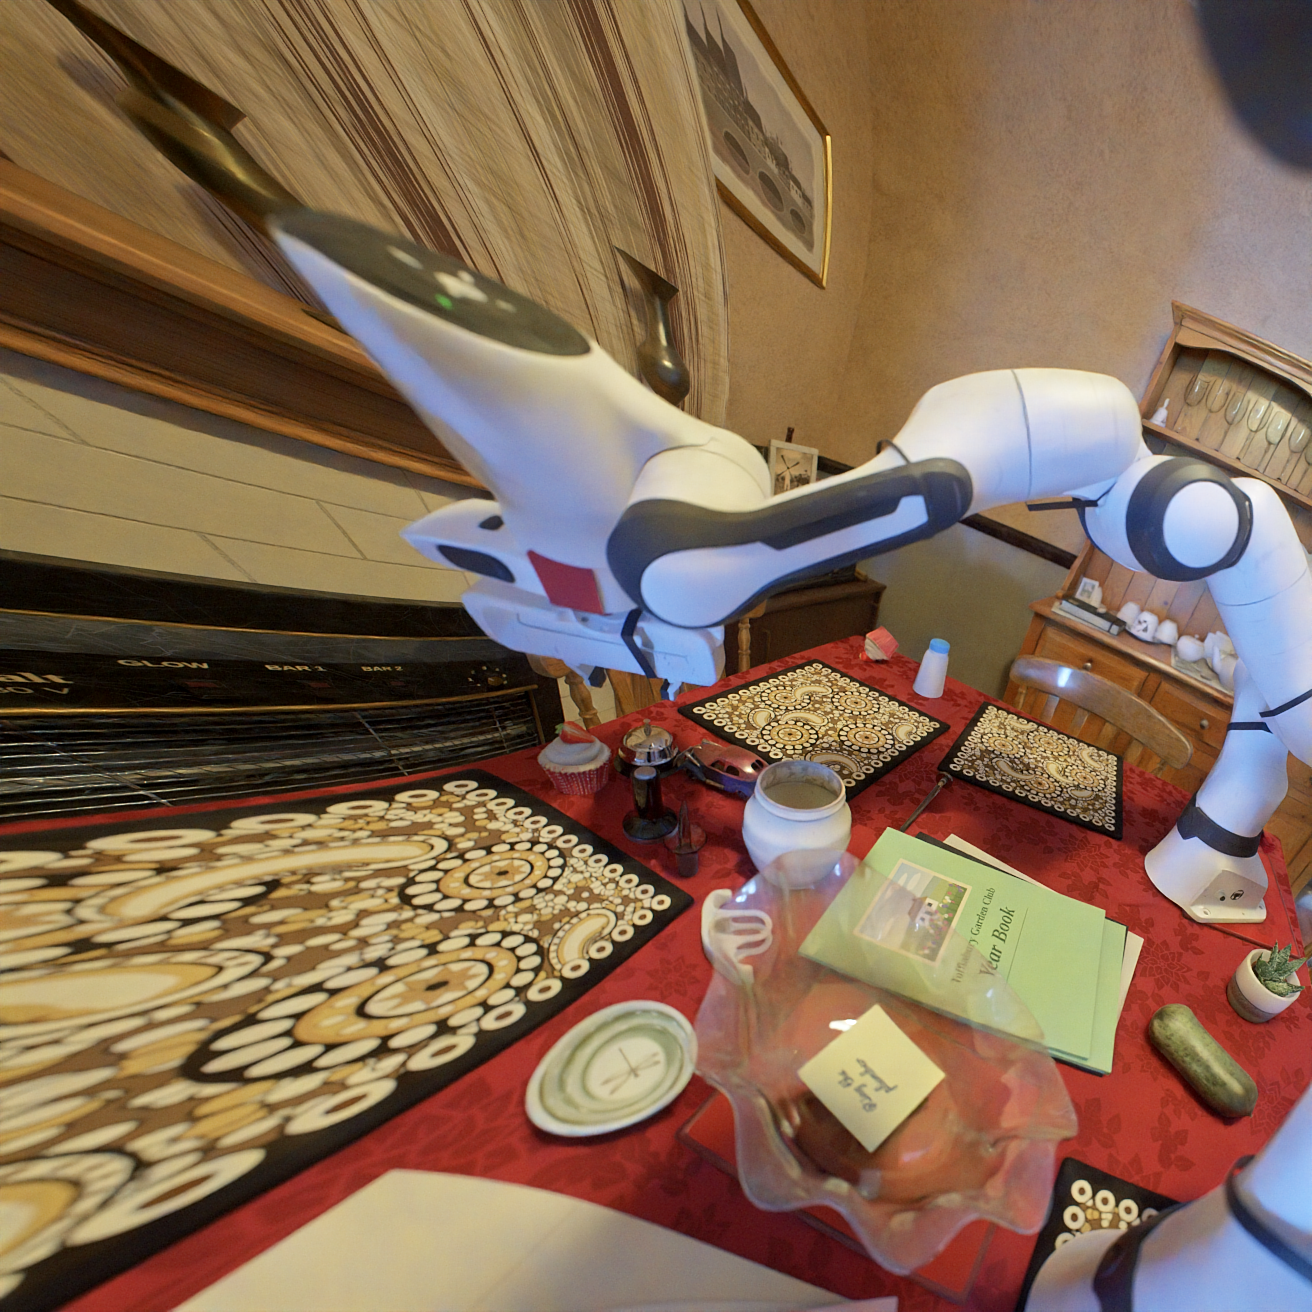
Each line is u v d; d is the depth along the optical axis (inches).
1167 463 14.47
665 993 14.01
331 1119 9.72
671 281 33.52
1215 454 59.64
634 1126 10.97
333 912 12.14
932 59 50.81
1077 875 28.39
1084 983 21.33
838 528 12.05
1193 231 52.04
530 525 10.91
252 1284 8.56
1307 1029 25.26
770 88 44.98
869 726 31.63
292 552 26.27
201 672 25.23
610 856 16.49
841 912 19.08
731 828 20.67
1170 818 38.33
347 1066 10.24
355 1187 9.30
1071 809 33.44
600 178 29.95
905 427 12.47
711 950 15.12
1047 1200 14.13
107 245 20.42
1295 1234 6.82
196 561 25.19
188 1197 9.05
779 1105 13.04
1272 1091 21.06
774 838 17.49
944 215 55.78
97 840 12.50
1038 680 47.02
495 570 11.85
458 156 26.76
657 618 11.26
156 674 24.76
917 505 12.81
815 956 17.05
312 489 25.99
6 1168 9.22
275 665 26.12
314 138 24.72
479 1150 9.82
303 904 12.15
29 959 10.92
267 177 22.56
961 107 51.52
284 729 29.46
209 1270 8.71
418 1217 9.07
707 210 33.99
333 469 26.13
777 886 19.49
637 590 10.38
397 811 14.48
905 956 18.78
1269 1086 21.24
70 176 22.70
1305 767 64.52
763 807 17.26
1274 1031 24.27
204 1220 8.91
